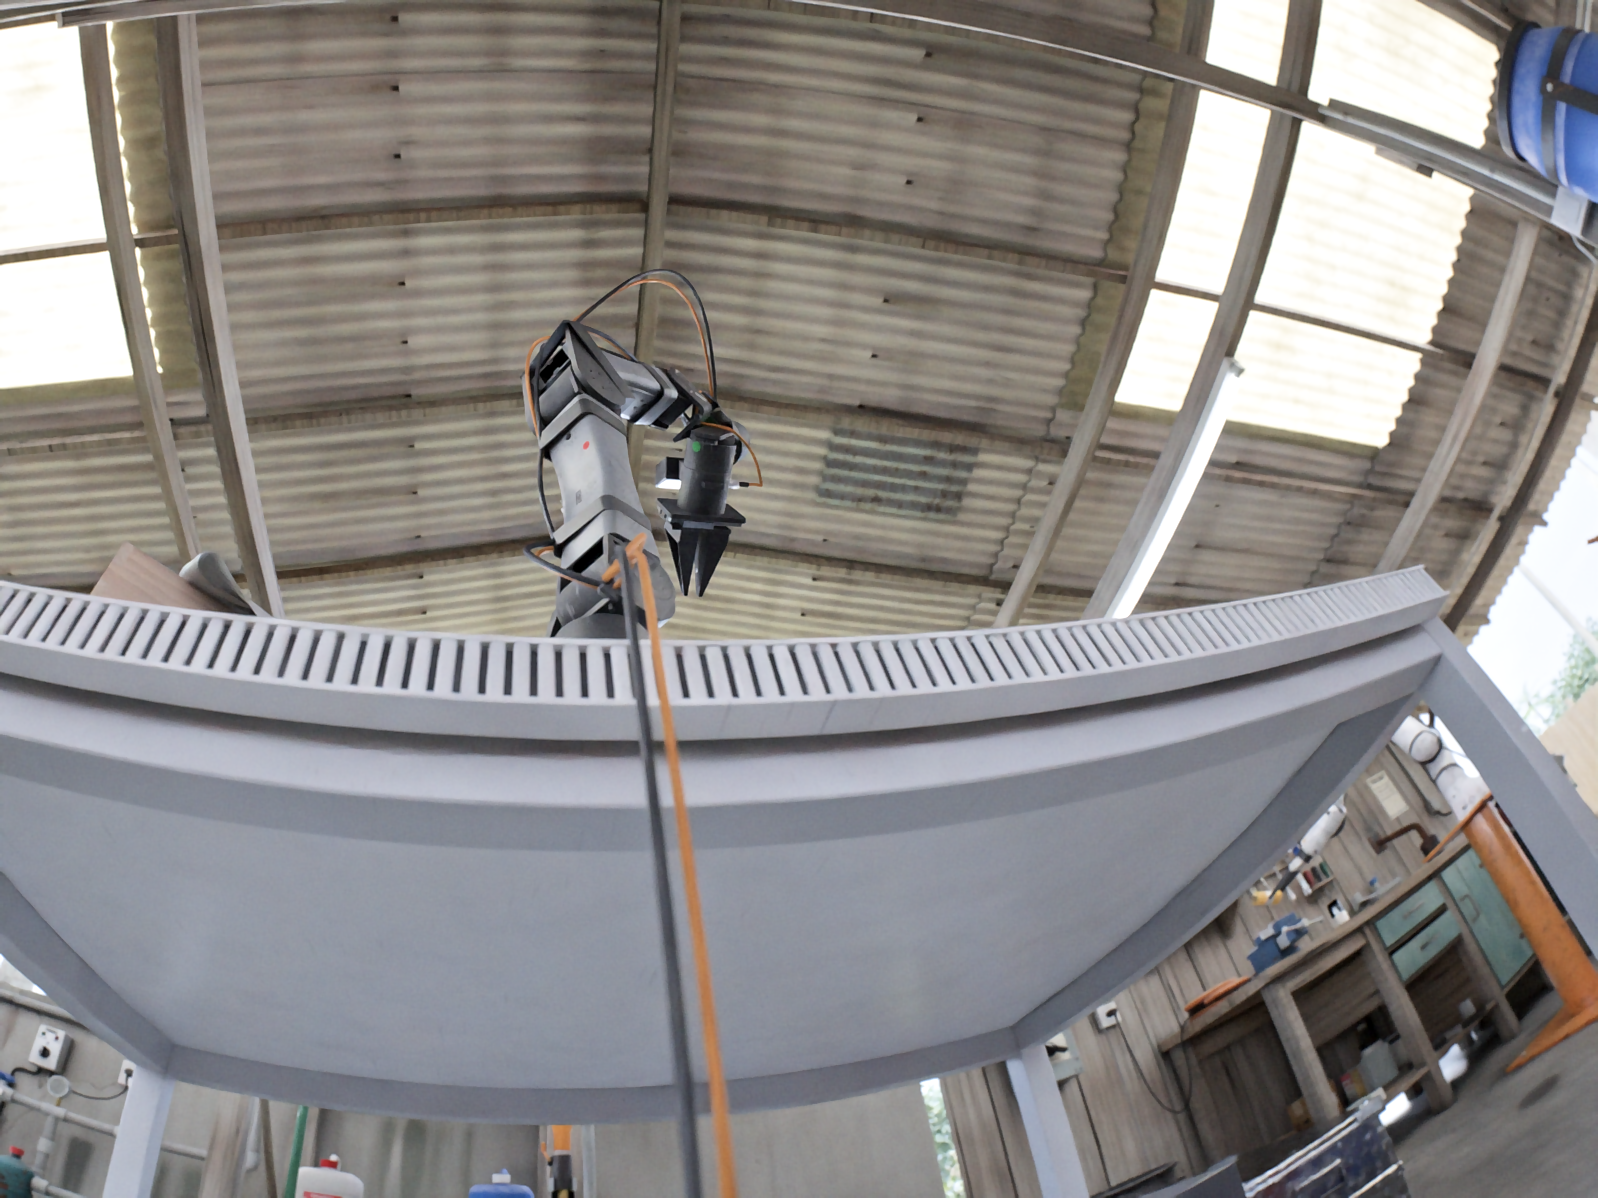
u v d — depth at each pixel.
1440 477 2.009
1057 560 2.971
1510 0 1.239
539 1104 0.784
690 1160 0.128
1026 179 2.359
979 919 0.551
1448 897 1.059
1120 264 2.368
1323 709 0.356
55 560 2.835
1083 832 0.482
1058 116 2.240
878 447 2.962
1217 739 0.351
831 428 3.001
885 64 2.342
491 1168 1.486
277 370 2.708
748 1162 1.475
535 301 2.858
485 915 0.497
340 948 0.541
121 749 0.338
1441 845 1.015
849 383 2.886
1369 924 1.159
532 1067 0.739
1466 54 1.464
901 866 0.478
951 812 0.357
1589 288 1.338
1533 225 1.433
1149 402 2.551
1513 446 1.914
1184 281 2.322
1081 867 0.519
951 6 1.341
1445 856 1.184
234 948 0.559
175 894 0.508
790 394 2.969
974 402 2.776
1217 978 1.618
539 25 2.401
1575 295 1.493
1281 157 1.553
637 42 2.484
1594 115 0.421
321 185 2.461
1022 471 2.852
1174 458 2.053
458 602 3.457
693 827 0.349
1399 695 0.372
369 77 2.344
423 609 3.419
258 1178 1.374
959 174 2.439
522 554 3.298
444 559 3.209
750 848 0.450
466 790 0.342
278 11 2.179
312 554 3.140
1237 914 1.754
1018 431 2.789
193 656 0.357
